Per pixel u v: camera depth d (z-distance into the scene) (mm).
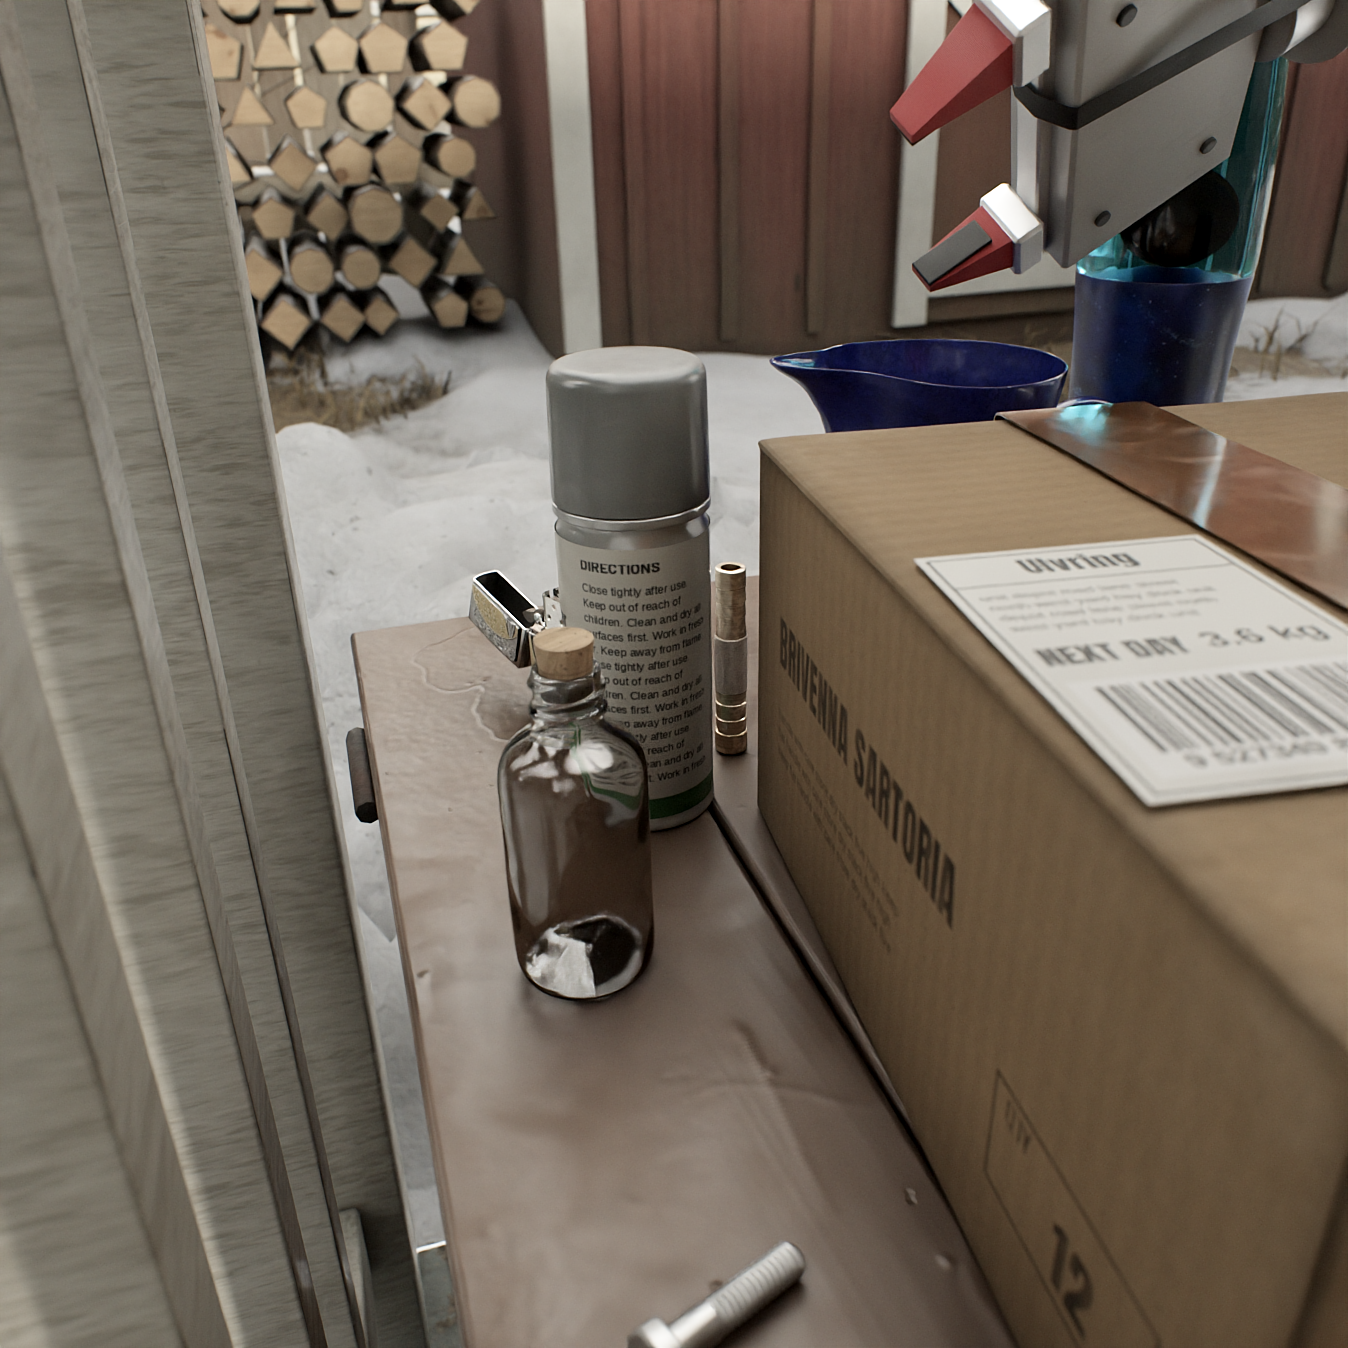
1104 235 442
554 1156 281
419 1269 827
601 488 349
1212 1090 159
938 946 253
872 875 293
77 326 269
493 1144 285
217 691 429
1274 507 282
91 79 353
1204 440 333
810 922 356
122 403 380
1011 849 212
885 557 265
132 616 285
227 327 487
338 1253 558
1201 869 159
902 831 268
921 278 434
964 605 235
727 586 415
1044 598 237
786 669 352
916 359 519
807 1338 239
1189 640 218
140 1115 211
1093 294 524
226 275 479
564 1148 283
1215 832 167
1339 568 247
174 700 324
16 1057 183
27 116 250
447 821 410
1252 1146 151
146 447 387
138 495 393
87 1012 186
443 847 397
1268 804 173
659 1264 255
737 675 430
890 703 266
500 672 513
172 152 456
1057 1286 213
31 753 178
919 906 262
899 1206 266
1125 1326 190
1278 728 189
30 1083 186
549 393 351
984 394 434
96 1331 210
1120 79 364
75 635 282
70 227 356
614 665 374
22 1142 190
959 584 245
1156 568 250
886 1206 266
